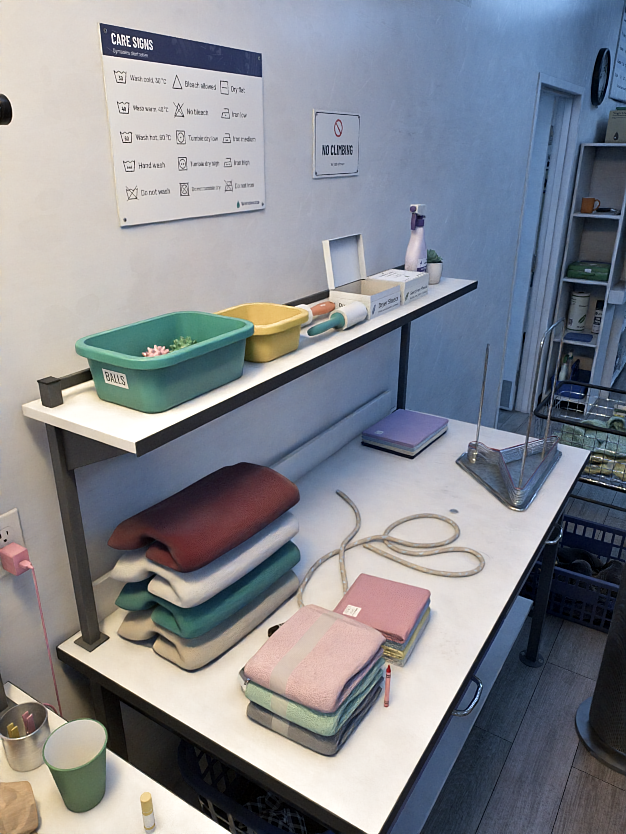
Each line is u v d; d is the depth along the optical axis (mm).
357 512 1693
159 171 1218
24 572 1162
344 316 1482
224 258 1435
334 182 1748
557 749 2045
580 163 4067
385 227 2058
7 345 1037
